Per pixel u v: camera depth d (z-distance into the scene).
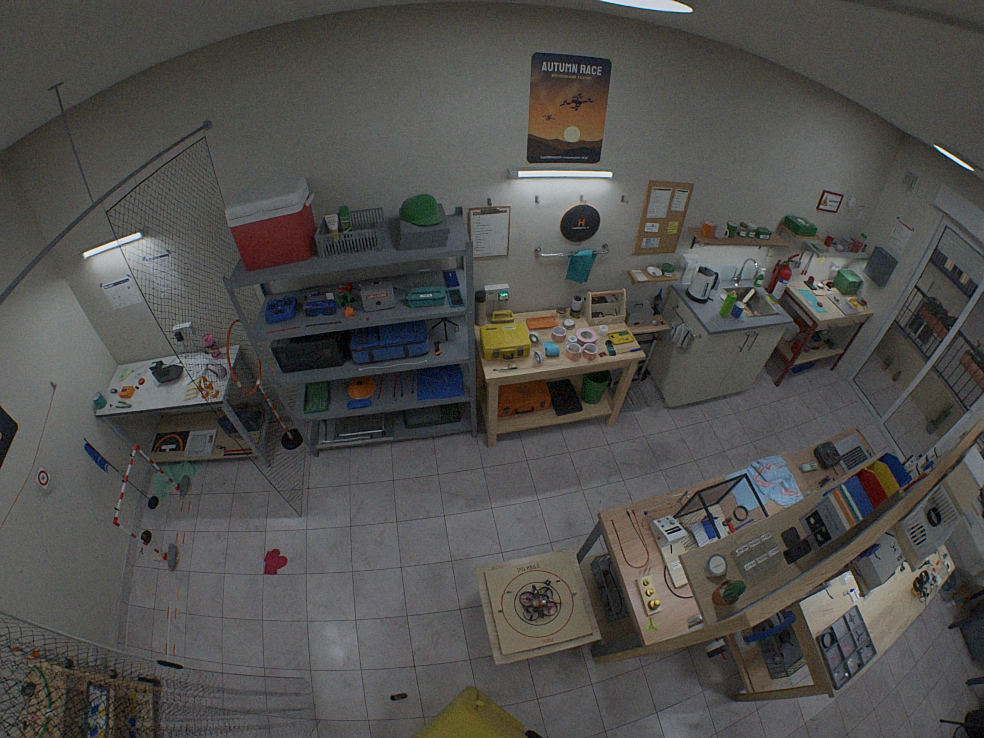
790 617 0.701
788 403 3.086
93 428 1.748
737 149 2.031
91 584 1.319
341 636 1.791
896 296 2.508
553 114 1.765
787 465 1.693
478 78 1.574
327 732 1.358
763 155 2.077
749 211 2.394
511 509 2.447
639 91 1.723
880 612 1.039
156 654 1.407
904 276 2.375
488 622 1.568
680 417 2.987
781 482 1.577
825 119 1.885
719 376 2.816
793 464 1.695
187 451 2.348
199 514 2.193
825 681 0.909
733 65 1.624
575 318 2.613
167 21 0.442
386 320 1.957
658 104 1.785
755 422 2.942
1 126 0.425
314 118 1.529
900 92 0.601
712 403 3.090
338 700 1.511
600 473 2.641
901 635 1.420
